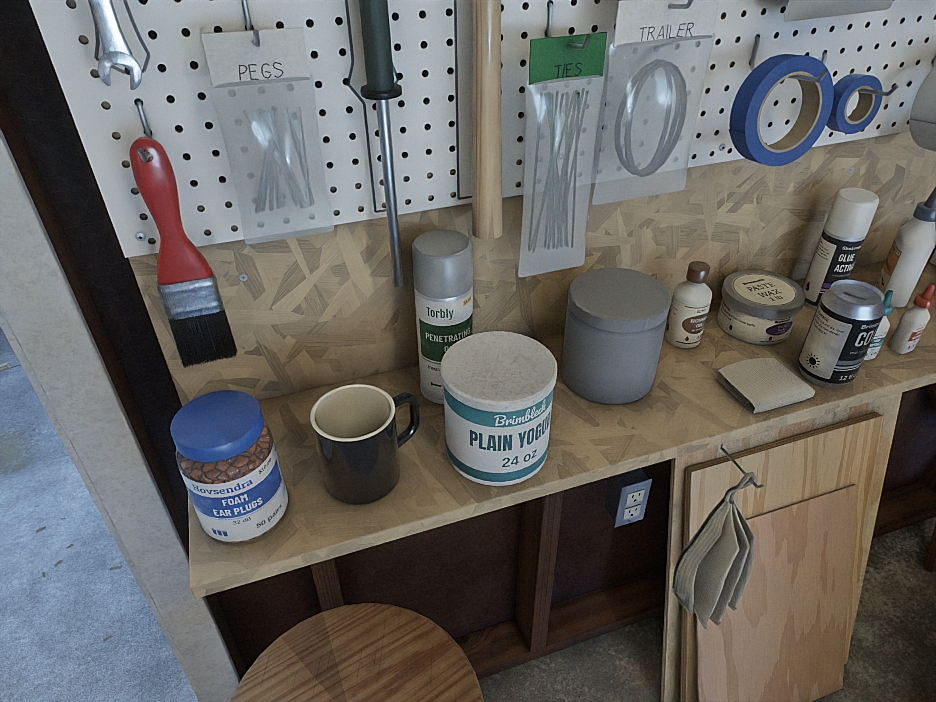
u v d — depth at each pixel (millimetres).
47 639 1547
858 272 1029
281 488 644
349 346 801
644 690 1441
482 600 1447
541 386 638
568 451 731
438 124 667
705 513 1184
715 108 768
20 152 639
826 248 900
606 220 824
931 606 1596
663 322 747
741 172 853
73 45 530
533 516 1239
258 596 1185
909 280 922
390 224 671
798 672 1380
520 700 1426
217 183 627
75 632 1560
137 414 866
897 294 939
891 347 871
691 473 1141
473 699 824
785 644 1344
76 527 1798
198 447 561
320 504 676
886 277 943
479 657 1462
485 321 851
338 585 1100
